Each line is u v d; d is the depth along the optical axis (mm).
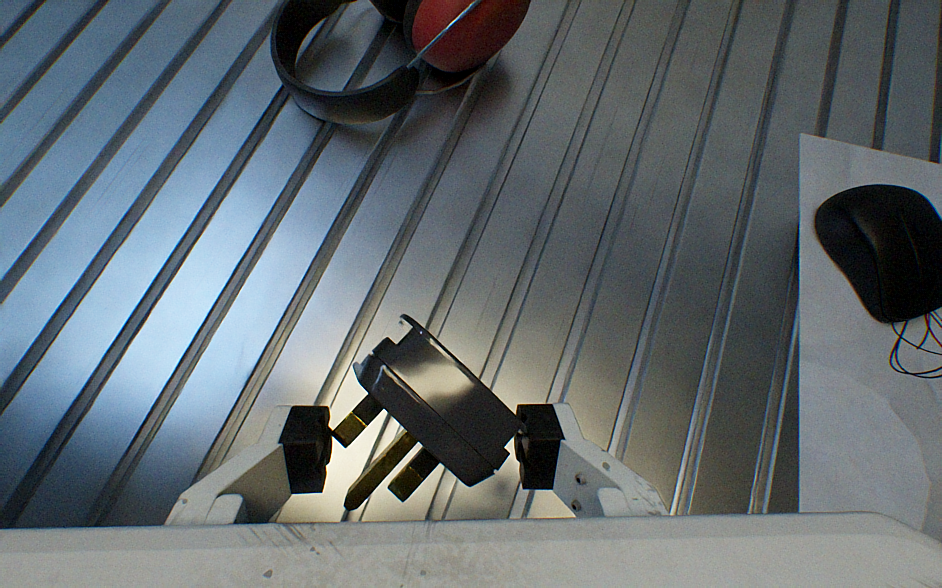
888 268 323
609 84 401
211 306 325
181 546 87
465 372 116
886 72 428
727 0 438
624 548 89
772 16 435
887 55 436
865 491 305
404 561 86
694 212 365
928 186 382
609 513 105
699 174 376
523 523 94
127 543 88
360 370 122
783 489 303
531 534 91
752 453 310
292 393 309
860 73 417
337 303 329
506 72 400
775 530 93
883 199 332
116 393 304
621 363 325
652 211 364
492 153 374
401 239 360
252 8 410
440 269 341
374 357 118
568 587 82
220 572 83
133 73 383
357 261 340
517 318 333
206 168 359
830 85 420
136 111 374
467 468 115
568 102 393
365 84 390
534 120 386
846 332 339
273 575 83
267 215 349
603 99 396
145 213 345
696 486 302
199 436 298
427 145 374
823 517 97
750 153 385
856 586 83
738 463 307
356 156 368
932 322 345
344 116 357
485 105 389
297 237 344
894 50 430
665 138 386
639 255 351
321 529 92
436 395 114
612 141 383
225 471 114
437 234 350
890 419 321
